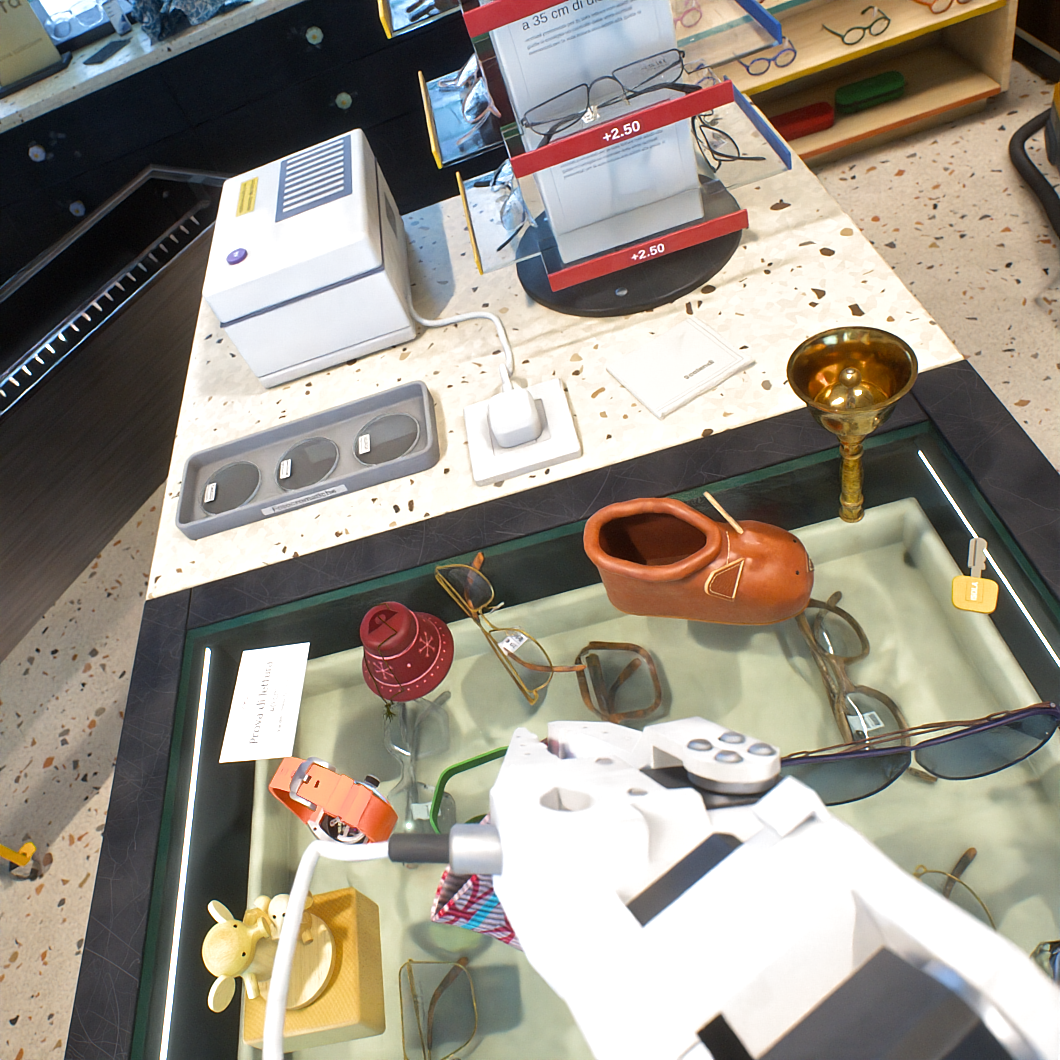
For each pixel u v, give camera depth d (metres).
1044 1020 0.110
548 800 0.192
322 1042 0.435
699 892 0.156
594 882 0.172
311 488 0.702
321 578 0.660
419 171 1.905
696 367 0.662
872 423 0.443
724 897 0.151
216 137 1.815
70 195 1.882
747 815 0.185
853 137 2.075
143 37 1.750
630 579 0.511
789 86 2.273
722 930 0.145
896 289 0.649
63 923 1.511
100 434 1.435
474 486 0.668
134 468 1.501
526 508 0.635
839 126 2.118
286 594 0.661
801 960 0.138
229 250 0.794
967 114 2.105
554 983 0.172
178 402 1.531
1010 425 0.540
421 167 1.898
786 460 0.584
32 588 1.419
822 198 0.749
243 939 0.396
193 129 1.806
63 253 1.649
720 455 0.605
